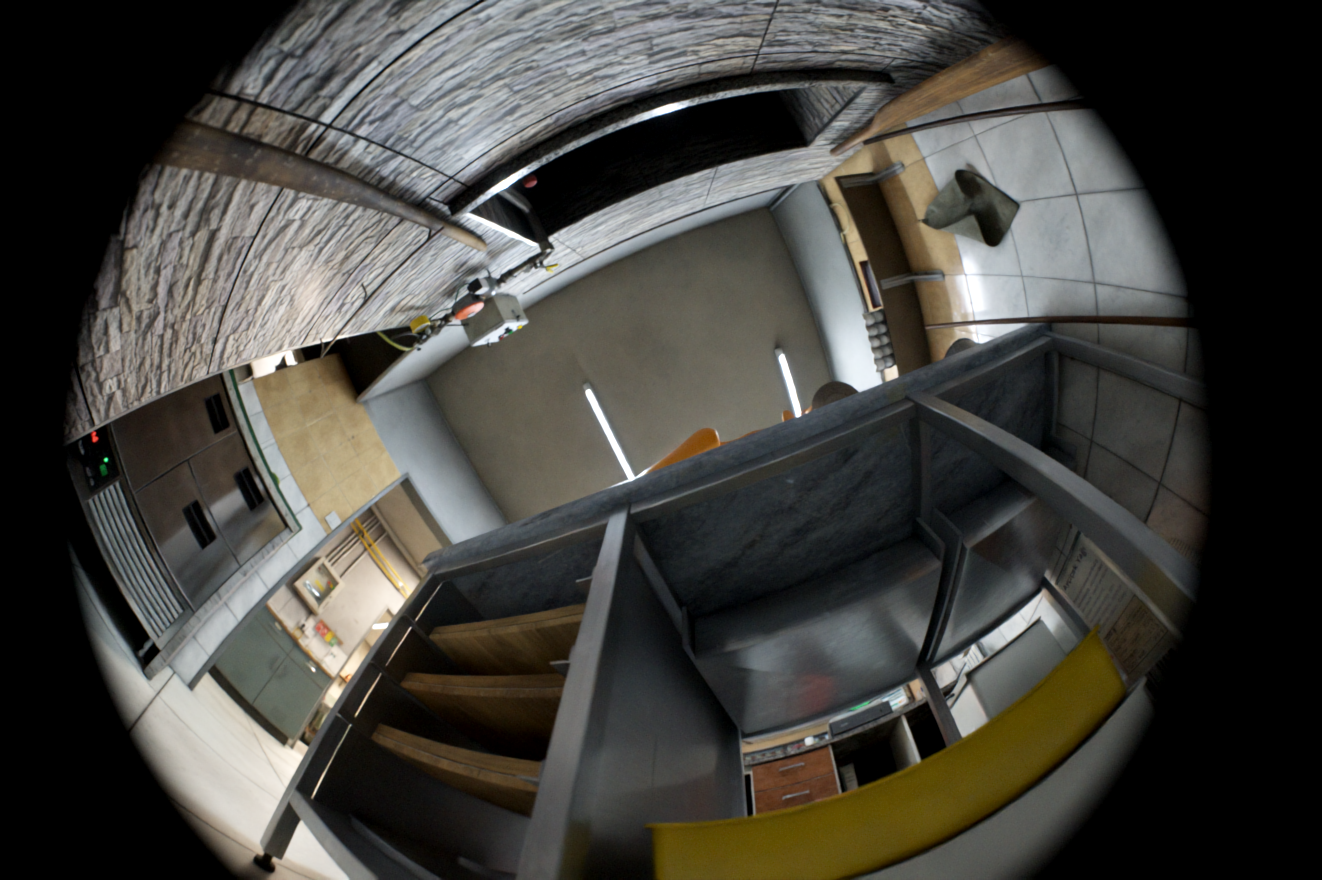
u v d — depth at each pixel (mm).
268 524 693
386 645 532
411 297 795
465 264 815
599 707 290
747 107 672
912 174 587
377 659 491
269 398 1104
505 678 458
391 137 217
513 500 2985
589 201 884
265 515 689
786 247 1948
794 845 124
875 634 562
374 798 277
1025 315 449
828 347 2149
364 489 1709
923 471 536
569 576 754
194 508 398
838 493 615
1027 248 327
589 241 1178
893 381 532
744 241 1969
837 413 547
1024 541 442
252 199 118
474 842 375
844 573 610
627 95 352
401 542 3417
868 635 562
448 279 845
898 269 927
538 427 2670
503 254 901
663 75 309
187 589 285
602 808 243
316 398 1462
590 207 893
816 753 1268
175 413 329
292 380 1282
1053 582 478
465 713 491
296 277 330
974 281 608
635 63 264
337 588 2297
